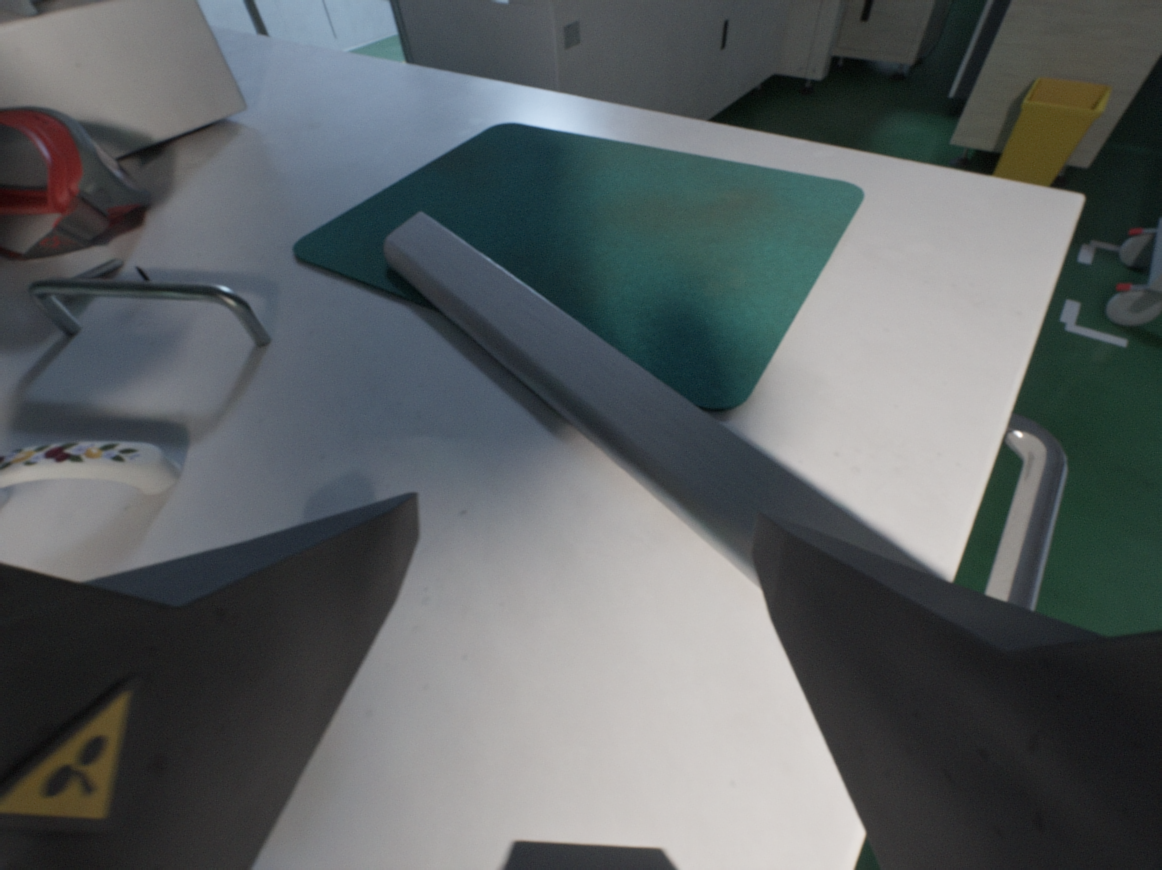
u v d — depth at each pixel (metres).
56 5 0.428
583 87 1.915
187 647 0.054
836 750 0.078
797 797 0.151
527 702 0.171
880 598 0.069
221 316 0.322
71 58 0.427
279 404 0.268
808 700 0.086
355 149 0.476
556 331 0.264
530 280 0.321
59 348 0.311
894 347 0.267
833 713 0.079
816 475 0.221
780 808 0.149
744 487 0.201
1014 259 0.308
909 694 0.064
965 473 0.217
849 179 0.383
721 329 0.280
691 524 0.205
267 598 0.065
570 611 0.190
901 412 0.239
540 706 0.170
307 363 0.288
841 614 0.077
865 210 0.354
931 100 2.997
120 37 0.444
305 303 0.325
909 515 0.206
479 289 0.294
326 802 0.157
